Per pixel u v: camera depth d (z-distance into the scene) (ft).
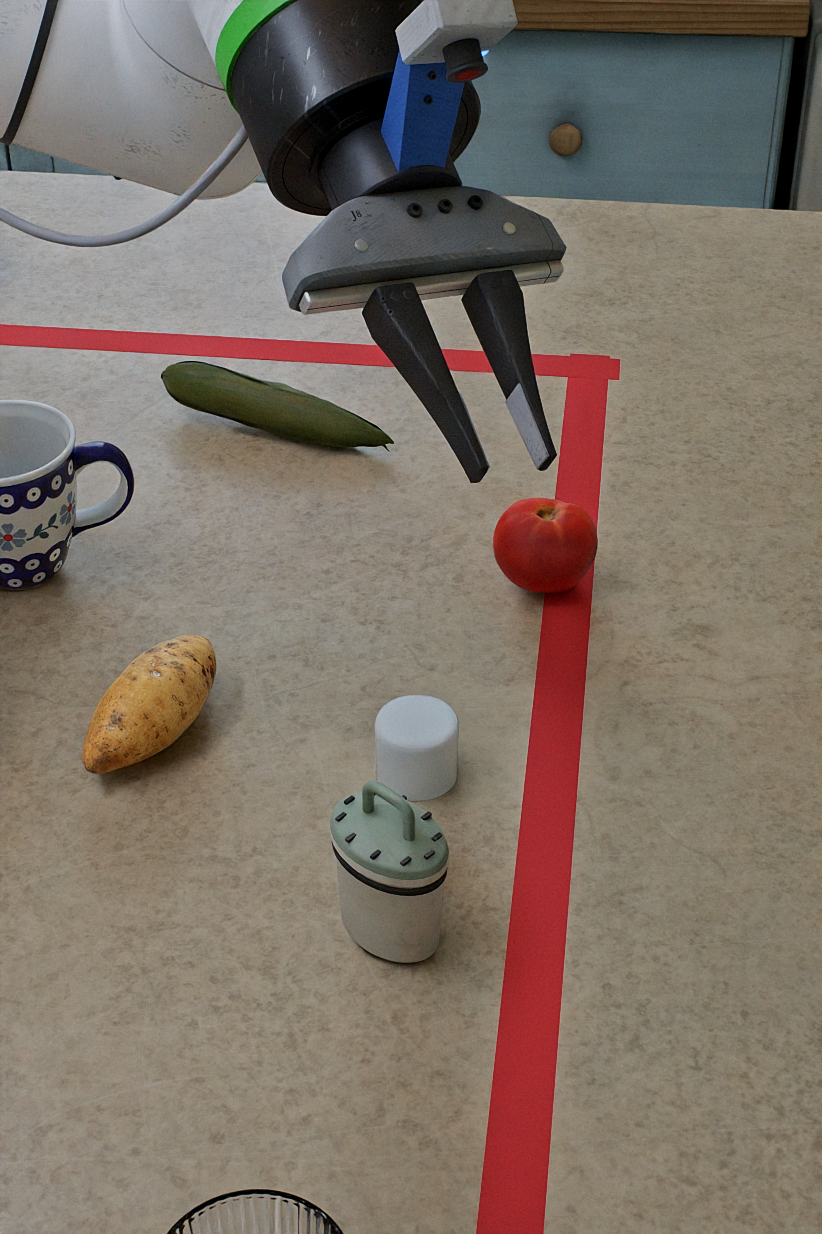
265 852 3.394
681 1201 2.831
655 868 3.360
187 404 4.452
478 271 2.689
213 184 3.218
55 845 3.409
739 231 5.215
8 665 3.797
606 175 7.112
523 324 2.652
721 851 3.391
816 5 6.935
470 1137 2.921
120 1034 3.078
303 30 2.639
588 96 6.925
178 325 4.831
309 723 3.660
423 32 2.453
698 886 3.326
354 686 3.743
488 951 3.212
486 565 4.046
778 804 3.483
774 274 5.027
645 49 6.798
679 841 3.411
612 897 3.306
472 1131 2.930
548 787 3.519
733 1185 2.852
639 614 3.915
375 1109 2.962
